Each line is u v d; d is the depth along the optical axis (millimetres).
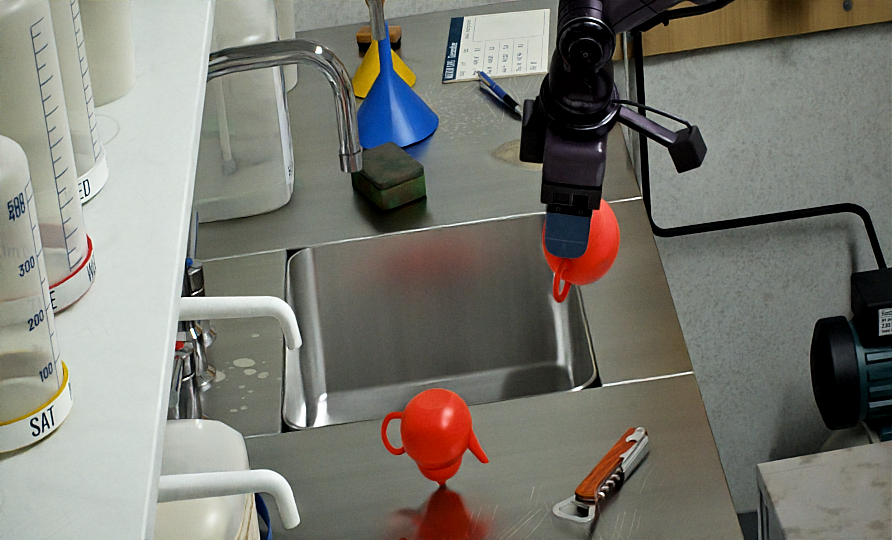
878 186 3214
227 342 2300
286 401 2187
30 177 1137
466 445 1974
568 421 2081
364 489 2023
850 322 3062
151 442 1137
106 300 1283
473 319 2516
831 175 3203
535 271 2498
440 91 2810
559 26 1686
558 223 1786
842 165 3198
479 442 2068
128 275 1308
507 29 2958
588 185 1748
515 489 1991
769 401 3337
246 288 2402
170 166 1438
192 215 2358
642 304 2260
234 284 2414
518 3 3046
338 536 1961
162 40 1641
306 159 2679
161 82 1568
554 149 1731
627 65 3095
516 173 2570
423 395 1986
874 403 3026
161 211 1380
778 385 3328
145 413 1163
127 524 1072
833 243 3244
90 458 1130
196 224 2350
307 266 2477
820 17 3094
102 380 1200
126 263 1322
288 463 2078
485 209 2498
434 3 3072
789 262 3252
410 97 2698
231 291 2400
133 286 1294
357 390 2540
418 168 2534
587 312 2260
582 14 1673
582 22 1672
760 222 3186
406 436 1970
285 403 2179
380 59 2689
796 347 3306
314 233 2499
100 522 1077
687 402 2084
